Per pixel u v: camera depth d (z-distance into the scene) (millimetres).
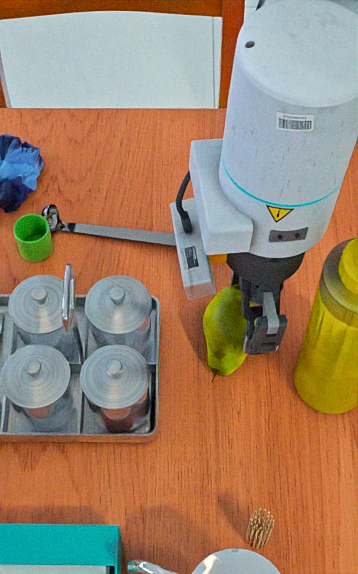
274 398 926
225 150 688
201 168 733
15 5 1330
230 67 1404
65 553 794
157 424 887
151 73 2125
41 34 2188
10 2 1324
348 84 592
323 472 888
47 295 889
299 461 894
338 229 1023
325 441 903
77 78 2120
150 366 924
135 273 998
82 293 987
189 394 929
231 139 667
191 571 844
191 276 773
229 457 897
